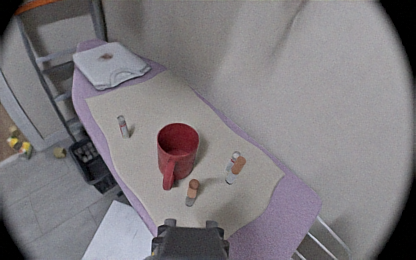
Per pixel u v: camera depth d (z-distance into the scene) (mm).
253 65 469
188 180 410
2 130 1360
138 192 377
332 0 283
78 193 1171
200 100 584
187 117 531
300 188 433
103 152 426
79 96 528
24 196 1085
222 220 364
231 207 384
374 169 348
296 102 426
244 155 473
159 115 521
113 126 475
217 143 486
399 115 277
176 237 100
